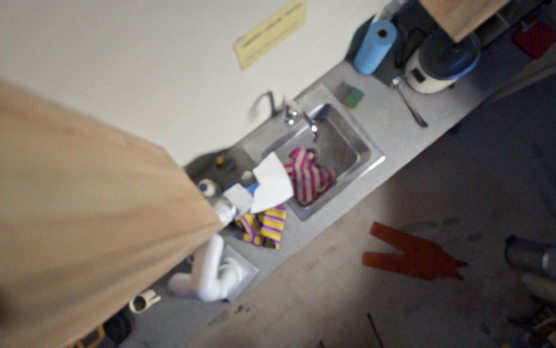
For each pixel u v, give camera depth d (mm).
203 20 591
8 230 249
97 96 571
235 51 768
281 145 1645
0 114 348
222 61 767
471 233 2355
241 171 1481
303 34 956
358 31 1309
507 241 2306
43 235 278
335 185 1514
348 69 1517
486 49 1523
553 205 2369
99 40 470
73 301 308
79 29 433
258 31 759
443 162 2396
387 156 1485
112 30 471
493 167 2392
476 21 859
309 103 1503
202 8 562
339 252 2347
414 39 1528
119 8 447
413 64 1393
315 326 2306
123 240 385
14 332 249
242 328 2306
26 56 414
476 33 1411
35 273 243
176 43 595
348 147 1660
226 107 1036
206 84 811
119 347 1342
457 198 2375
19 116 378
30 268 242
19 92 419
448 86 1453
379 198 2377
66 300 281
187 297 969
